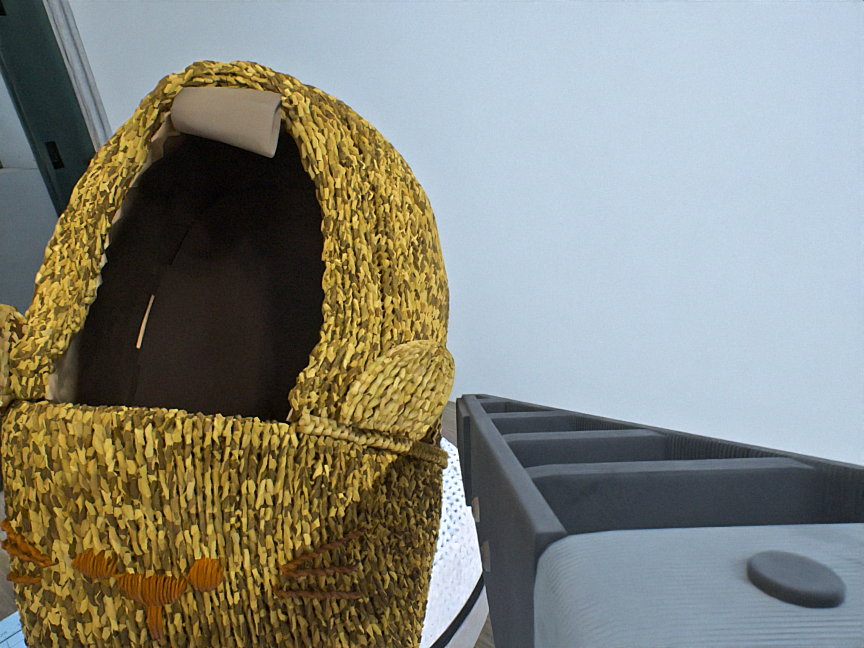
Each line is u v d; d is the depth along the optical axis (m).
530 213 0.475
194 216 0.137
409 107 0.498
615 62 0.393
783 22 0.337
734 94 0.364
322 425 0.081
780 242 0.383
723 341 0.431
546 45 0.414
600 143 0.421
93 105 0.746
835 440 0.417
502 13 0.422
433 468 0.104
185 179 0.133
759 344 0.418
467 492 0.087
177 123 0.093
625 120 0.405
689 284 0.428
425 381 0.093
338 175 0.099
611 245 0.448
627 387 0.493
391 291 0.098
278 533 0.080
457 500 0.361
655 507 0.052
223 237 0.136
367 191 0.102
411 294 0.101
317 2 0.506
